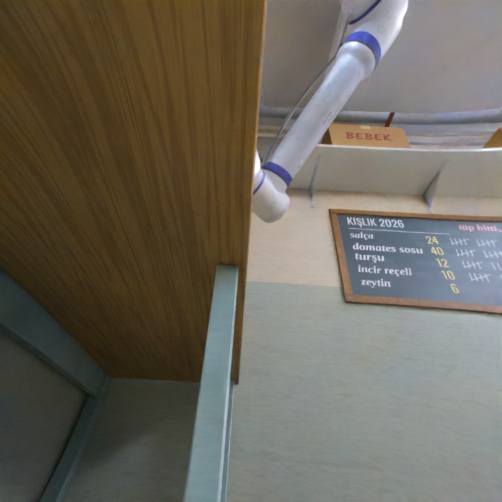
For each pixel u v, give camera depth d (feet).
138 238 1.881
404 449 3.801
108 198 1.642
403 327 4.769
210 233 1.814
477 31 6.871
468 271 5.469
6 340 2.534
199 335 2.939
